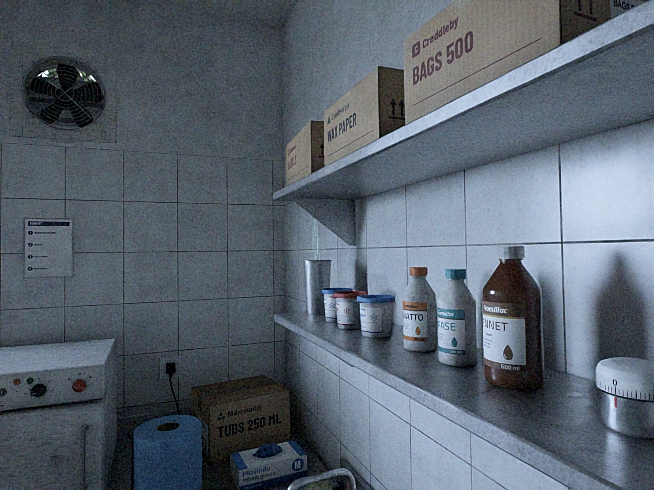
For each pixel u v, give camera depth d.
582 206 0.573
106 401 1.264
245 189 1.852
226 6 1.751
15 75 1.554
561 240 0.603
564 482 0.347
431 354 0.706
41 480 1.133
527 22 0.416
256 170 1.872
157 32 1.742
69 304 1.598
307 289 1.169
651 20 0.285
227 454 1.460
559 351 0.606
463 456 0.796
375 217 1.114
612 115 0.473
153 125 1.725
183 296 1.746
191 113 1.780
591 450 0.364
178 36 1.771
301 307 1.683
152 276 1.706
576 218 0.581
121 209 1.673
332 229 1.187
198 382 1.756
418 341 0.720
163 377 1.693
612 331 0.536
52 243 1.578
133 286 1.679
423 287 0.729
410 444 0.963
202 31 1.807
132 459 1.235
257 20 1.860
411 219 0.957
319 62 1.492
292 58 1.786
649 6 0.286
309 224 1.593
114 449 1.499
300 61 1.687
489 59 0.460
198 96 1.793
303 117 1.655
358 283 1.208
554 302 0.613
